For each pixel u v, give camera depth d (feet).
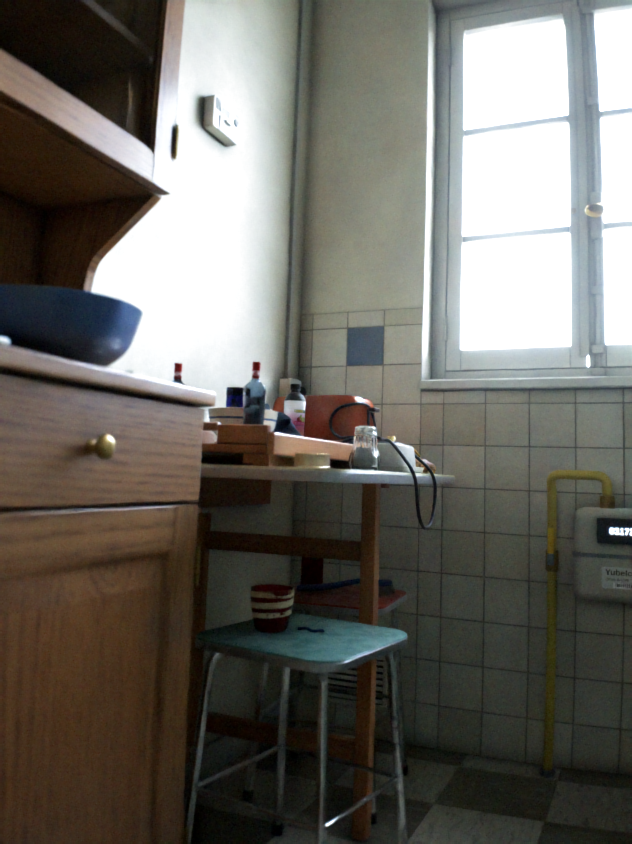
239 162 6.384
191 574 3.505
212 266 5.950
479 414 6.645
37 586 2.631
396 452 4.933
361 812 4.703
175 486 3.391
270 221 6.910
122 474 3.046
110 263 4.799
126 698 3.051
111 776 2.941
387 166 7.338
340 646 3.973
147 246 5.164
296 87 7.469
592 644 6.040
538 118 7.135
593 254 6.757
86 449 2.848
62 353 3.156
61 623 2.715
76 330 3.114
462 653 6.453
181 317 5.534
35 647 2.591
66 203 4.013
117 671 3.003
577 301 6.765
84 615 2.831
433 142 7.424
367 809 4.702
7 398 2.494
